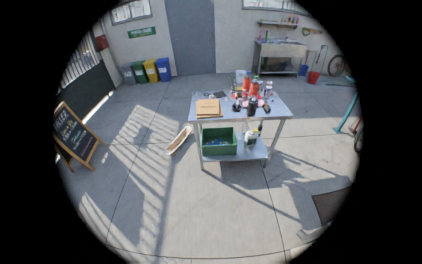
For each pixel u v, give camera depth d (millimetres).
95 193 1485
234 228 1195
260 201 1361
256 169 1643
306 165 1620
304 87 3167
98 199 1430
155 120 2498
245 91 1325
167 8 2905
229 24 3179
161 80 3799
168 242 1129
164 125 2374
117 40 3327
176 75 4095
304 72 3589
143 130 2309
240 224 1217
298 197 1345
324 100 2705
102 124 2522
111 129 2387
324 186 1390
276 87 3200
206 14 3024
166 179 1615
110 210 1341
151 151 1953
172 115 2582
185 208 1359
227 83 3485
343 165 1545
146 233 1185
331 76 3519
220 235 1159
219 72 4046
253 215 1267
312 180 1465
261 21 2966
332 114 2338
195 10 2961
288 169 1606
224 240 1126
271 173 1588
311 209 1234
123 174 1684
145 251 1064
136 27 3152
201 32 3310
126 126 2422
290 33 3249
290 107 2560
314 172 1536
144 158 1865
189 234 1178
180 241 1135
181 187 1532
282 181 1500
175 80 3844
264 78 3619
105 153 1963
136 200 1432
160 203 1405
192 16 3050
